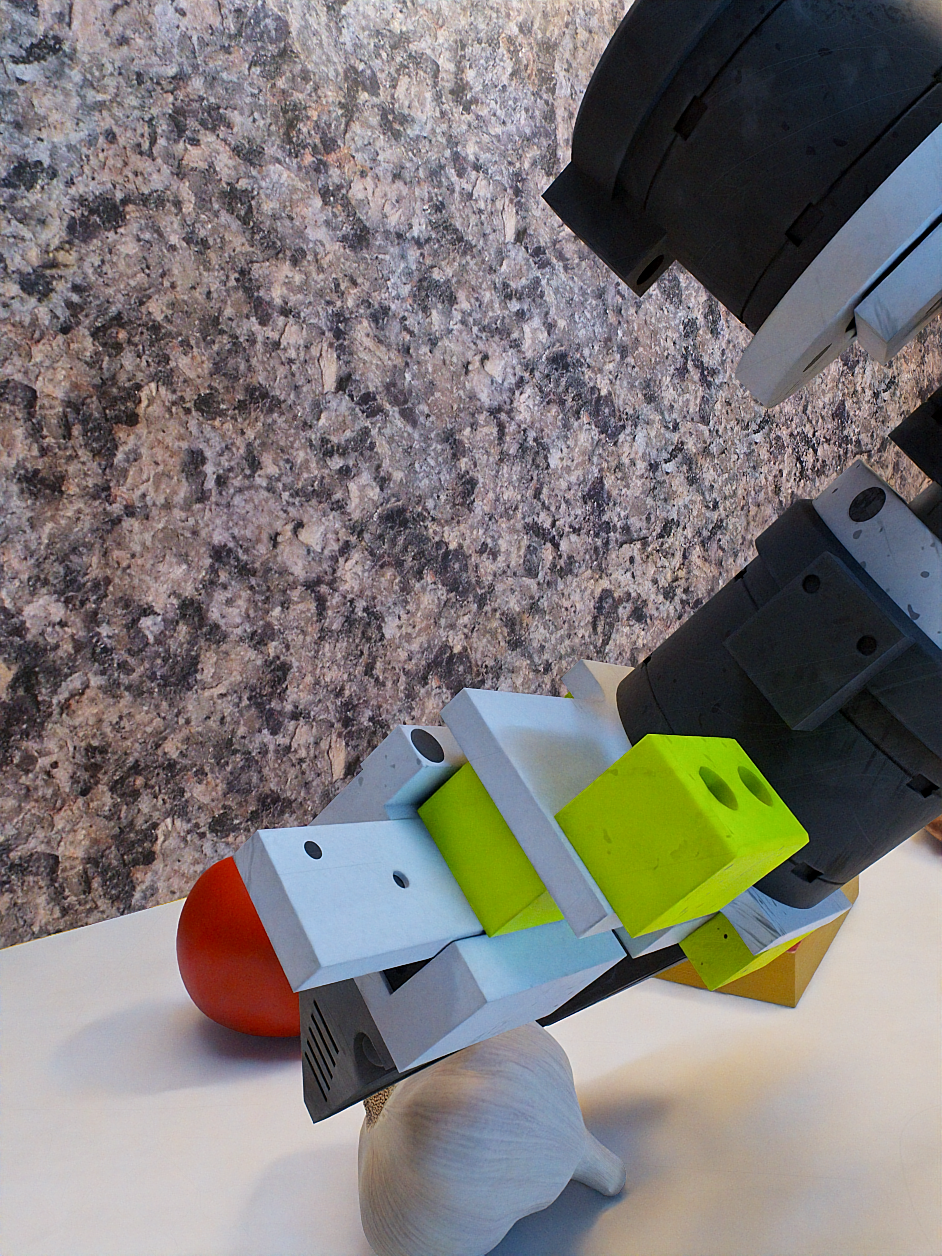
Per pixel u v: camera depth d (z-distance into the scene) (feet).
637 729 0.600
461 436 1.731
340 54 1.538
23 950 1.292
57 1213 0.786
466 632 1.764
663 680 0.602
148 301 1.373
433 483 1.699
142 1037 1.057
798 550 0.552
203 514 1.442
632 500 2.016
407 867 0.479
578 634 1.941
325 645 1.583
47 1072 0.995
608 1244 0.730
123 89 1.334
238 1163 0.840
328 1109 0.624
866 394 2.551
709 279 0.575
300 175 1.507
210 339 1.433
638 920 0.439
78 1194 0.808
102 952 1.277
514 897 0.478
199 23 1.394
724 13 0.491
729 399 2.196
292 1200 0.791
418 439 1.674
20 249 1.265
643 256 0.578
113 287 1.342
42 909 1.331
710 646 0.584
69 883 1.351
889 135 0.475
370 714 1.645
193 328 1.416
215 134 1.419
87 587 1.344
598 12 1.878
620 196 0.578
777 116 0.492
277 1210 0.780
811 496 2.420
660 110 0.521
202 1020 1.089
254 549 1.496
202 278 1.420
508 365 1.789
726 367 2.183
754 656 0.524
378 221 1.599
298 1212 0.777
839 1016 1.043
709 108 0.506
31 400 1.285
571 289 1.876
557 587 1.898
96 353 1.333
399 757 0.501
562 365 1.872
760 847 0.439
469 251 1.718
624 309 1.969
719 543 2.203
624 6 1.921
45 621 1.312
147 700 1.405
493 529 1.789
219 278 1.436
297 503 1.537
